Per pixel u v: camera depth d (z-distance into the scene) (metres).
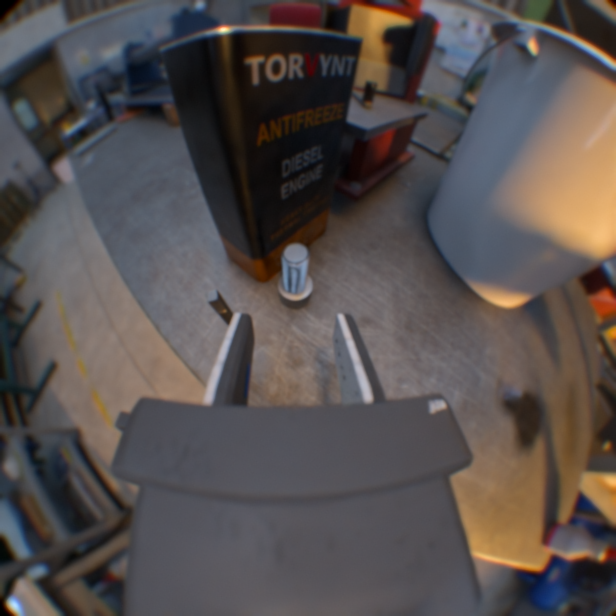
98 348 0.903
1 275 0.700
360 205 0.265
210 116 0.067
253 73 0.054
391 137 0.239
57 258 1.099
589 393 0.184
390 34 0.124
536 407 0.175
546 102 0.052
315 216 0.193
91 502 0.449
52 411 0.677
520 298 0.196
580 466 0.132
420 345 0.197
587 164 0.052
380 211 0.265
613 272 1.304
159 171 0.279
